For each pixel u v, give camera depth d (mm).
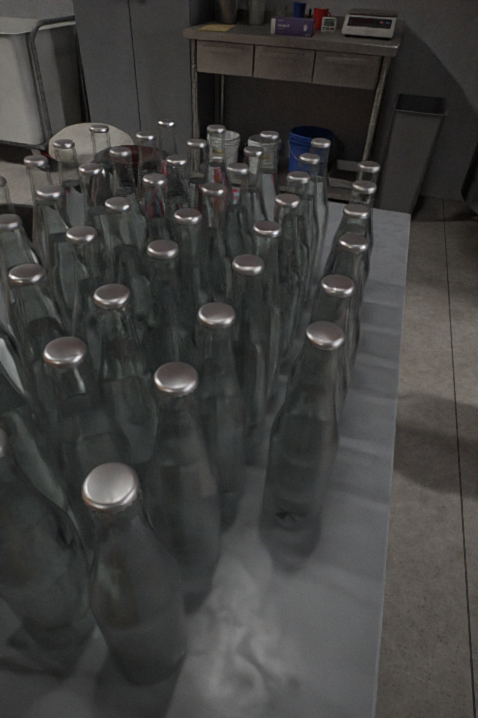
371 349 685
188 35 2438
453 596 1154
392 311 761
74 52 3149
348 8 2649
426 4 2539
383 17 2386
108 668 369
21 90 2836
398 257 902
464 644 1073
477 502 1359
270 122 3149
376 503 490
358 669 375
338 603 412
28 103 2894
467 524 1305
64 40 3025
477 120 2798
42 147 3091
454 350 1893
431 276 2336
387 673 1024
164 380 290
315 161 624
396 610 1124
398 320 743
